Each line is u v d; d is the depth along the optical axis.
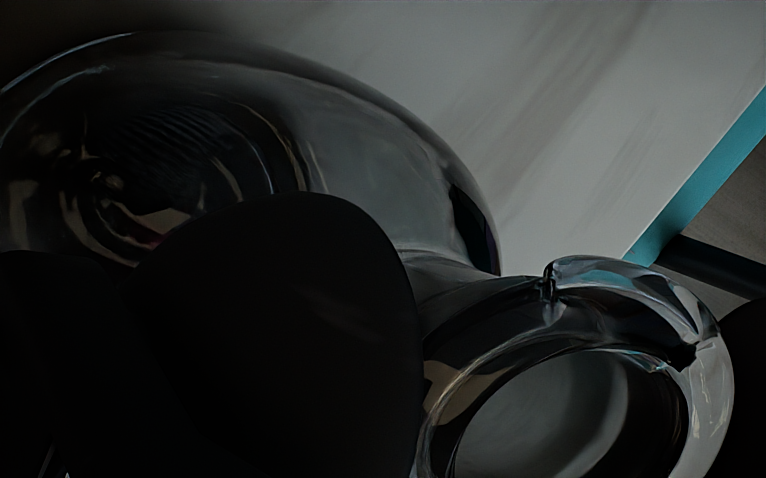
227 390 0.085
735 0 0.226
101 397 0.072
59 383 0.074
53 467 0.081
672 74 0.224
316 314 0.086
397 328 0.086
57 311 0.081
